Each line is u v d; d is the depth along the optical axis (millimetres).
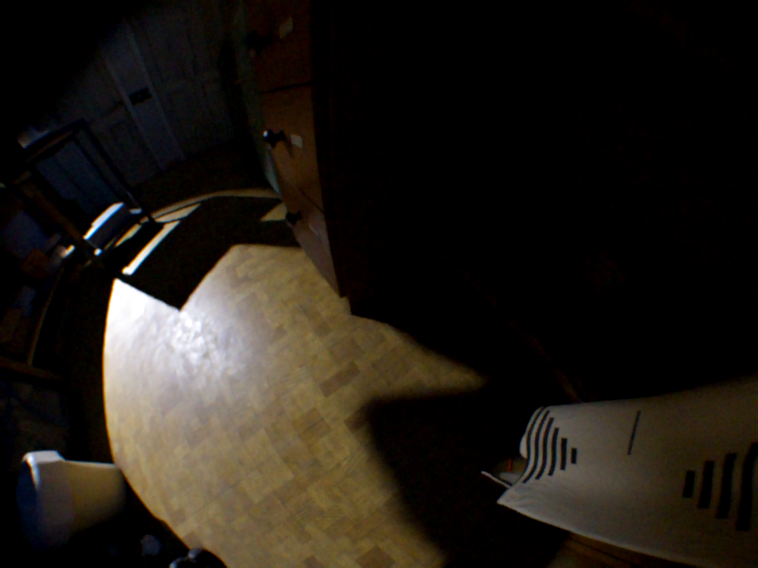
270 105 145
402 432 457
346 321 541
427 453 447
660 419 62
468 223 555
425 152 242
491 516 400
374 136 175
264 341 465
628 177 213
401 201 317
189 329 410
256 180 787
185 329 406
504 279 753
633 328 405
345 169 197
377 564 305
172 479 239
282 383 437
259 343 460
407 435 456
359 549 315
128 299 348
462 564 331
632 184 215
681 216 157
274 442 378
